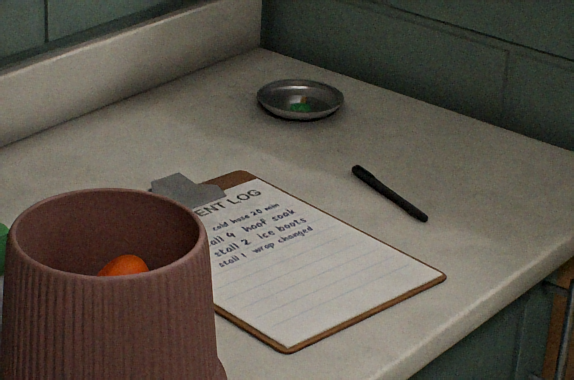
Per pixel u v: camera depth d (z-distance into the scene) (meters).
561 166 1.691
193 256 1.103
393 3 1.872
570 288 1.593
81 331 1.077
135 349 1.087
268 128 1.751
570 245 1.538
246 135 1.729
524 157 1.709
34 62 1.673
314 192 1.598
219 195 1.561
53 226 1.190
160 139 1.707
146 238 1.216
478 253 1.487
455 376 1.529
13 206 1.534
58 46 1.721
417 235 1.517
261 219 1.521
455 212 1.569
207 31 1.900
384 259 1.454
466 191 1.618
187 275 1.098
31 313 1.092
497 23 1.780
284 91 1.839
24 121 1.681
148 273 1.072
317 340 1.316
